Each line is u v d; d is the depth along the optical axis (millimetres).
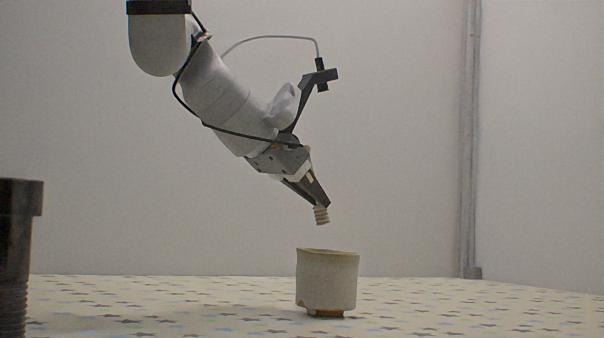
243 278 1487
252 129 992
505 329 912
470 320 985
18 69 1372
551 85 1580
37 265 1372
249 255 1551
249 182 1557
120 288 1191
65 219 1397
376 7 1706
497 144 1714
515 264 1637
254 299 1125
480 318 1011
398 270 1703
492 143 1729
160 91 1485
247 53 1567
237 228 1542
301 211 1605
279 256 1579
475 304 1186
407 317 990
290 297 1175
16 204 563
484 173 1746
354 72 1675
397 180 1711
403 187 1717
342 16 1667
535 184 1601
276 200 1582
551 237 1551
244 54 1564
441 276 1752
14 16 1372
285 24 1607
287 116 966
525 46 1656
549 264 1550
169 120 1490
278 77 1595
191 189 1504
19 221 570
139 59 933
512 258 1646
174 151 1492
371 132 1687
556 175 1551
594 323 1002
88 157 1420
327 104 1643
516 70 1676
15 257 568
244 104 988
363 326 889
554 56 1578
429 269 1739
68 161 1404
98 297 1057
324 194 1060
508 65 1700
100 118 1432
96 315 878
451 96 1785
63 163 1400
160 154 1480
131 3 918
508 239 1661
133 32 925
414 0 1751
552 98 1575
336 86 1654
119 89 1450
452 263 1767
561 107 1552
